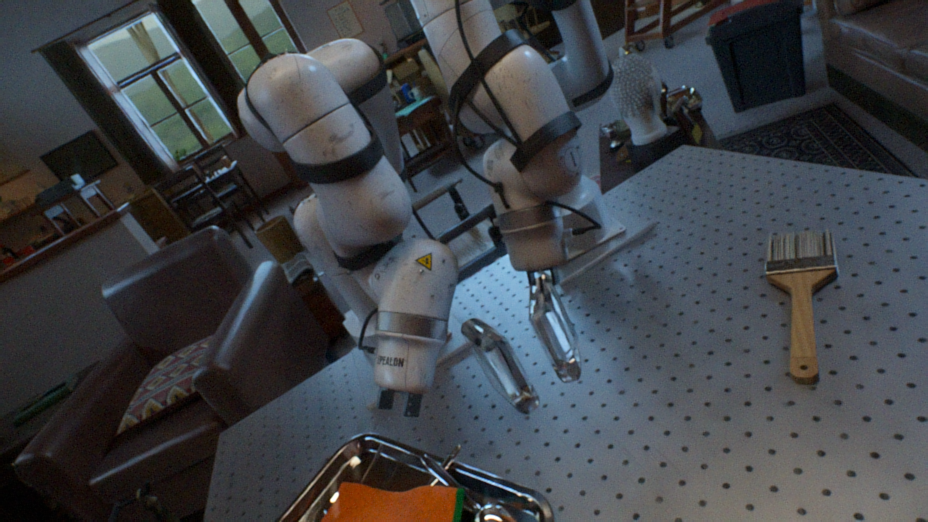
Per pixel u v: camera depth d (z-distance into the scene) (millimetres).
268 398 1726
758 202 764
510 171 592
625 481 489
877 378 463
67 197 4186
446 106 4619
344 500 599
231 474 787
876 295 536
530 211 603
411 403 534
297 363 2024
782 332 550
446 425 663
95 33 6031
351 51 586
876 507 382
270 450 793
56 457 1650
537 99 540
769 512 411
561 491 510
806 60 3004
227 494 749
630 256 794
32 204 6154
